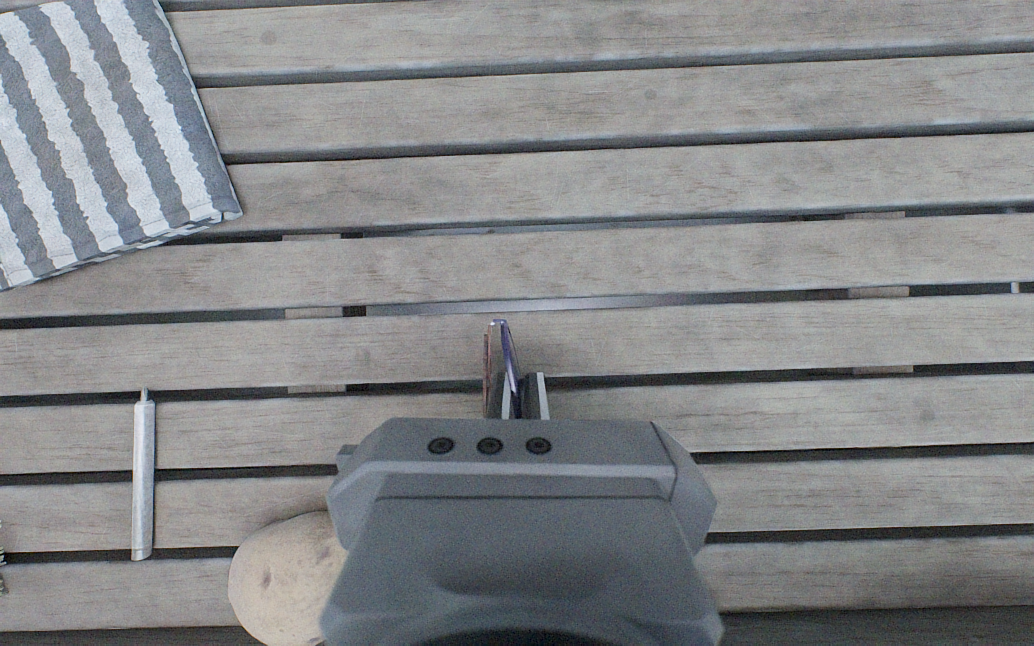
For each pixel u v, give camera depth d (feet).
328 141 0.784
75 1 0.733
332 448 0.778
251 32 0.788
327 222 0.783
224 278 0.784
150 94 0.737
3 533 0.784
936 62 0.770
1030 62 0.768
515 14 0.782
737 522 0.766
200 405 0.783
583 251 0.775
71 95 0.739
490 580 0.269
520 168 0.778
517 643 0.233
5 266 0.737
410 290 0.779
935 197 0.768
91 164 0.737
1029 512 0.759
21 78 0.740
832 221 0.773
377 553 0.292
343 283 0.781
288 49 0.787
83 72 0.739
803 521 0.765
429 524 0.316
